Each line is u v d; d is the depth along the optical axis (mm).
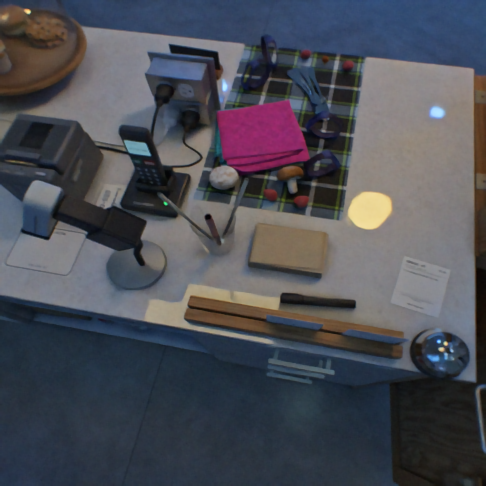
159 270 697
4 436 1430
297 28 2300
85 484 1360
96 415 1451
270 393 1469
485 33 2244
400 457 1232
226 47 941
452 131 819
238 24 2327
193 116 794
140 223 555
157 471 1371
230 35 2289
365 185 769
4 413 1462
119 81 903
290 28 2302
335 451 1383
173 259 714
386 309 666
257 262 680
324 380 1372
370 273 693
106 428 1432
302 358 898
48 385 1500
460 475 857
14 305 1374
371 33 2267
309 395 1462
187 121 788
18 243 735
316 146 811
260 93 876
